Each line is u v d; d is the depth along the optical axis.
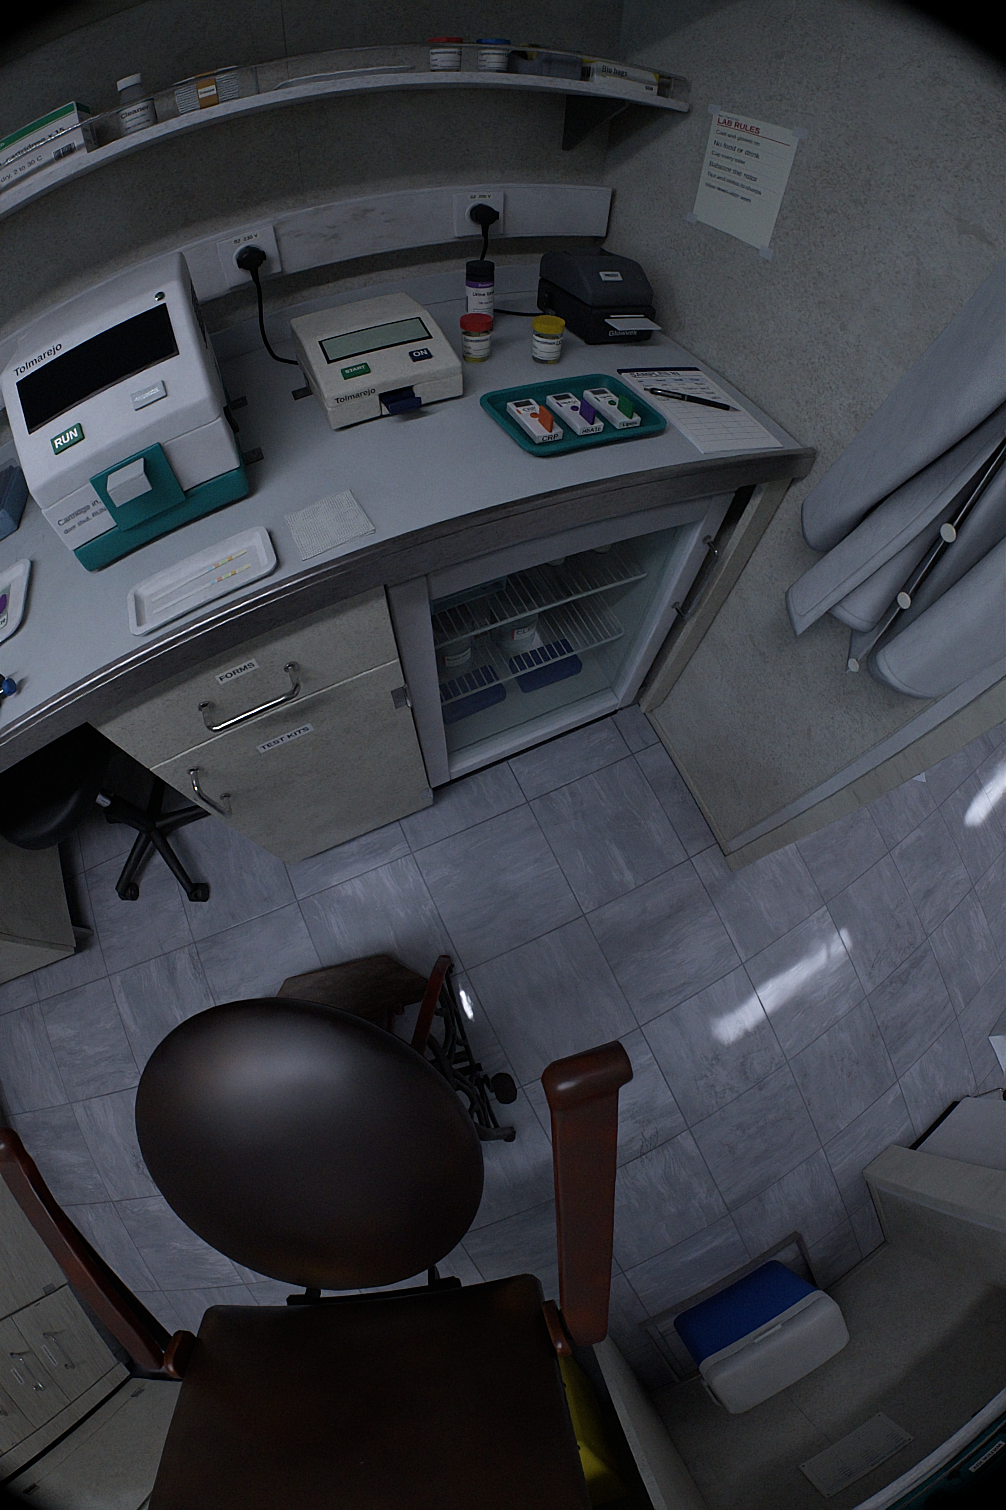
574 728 1.381
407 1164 0.504
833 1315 0.573
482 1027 1.149
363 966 1.117
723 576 0.842
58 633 0.458
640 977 1.193
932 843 1.310
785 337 0.512
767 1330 0.618
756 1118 1.051
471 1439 0.210
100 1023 1.091
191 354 0.355
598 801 1.348
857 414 0.487
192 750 0.628
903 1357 0.396
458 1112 0.542
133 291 0.315
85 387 0.326
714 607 0.941
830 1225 0.904
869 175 0.226
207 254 0.457
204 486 0.469
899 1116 1.012
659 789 1.362
